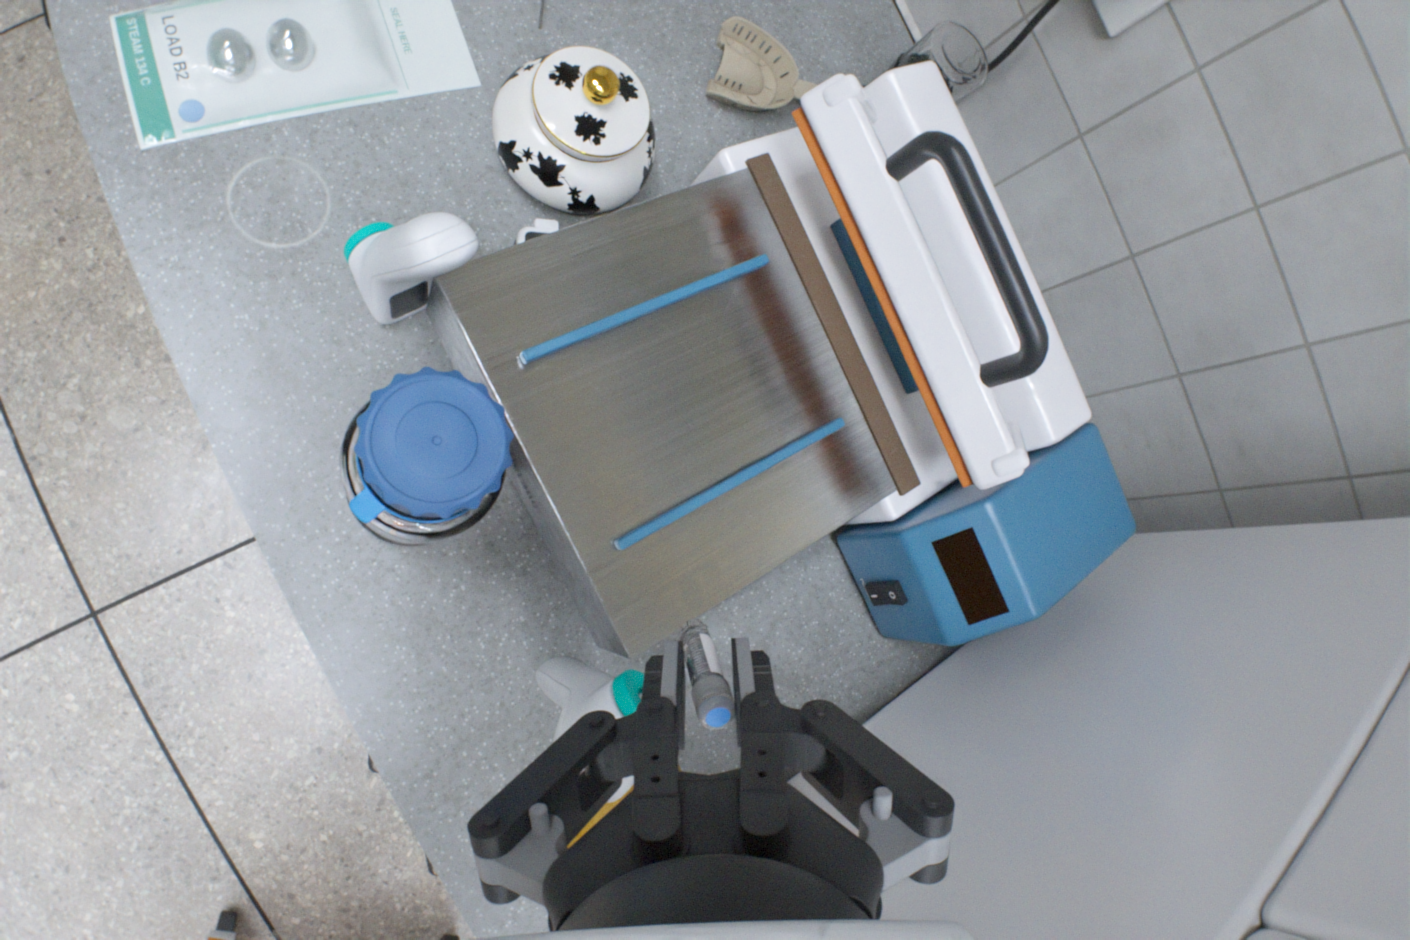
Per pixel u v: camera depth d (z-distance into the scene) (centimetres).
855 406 46.3
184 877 104.3
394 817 118.5
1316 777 27.2
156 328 111.0
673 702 24.5
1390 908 20.0
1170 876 26.6
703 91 52.4
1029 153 58.5
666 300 40.6
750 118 53.9
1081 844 30.6
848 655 52.5
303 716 114.6
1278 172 44.1
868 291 47.0
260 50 38.3
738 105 52.5
